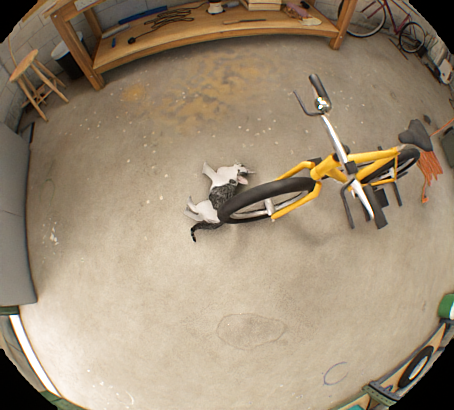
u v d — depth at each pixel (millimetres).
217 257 1020
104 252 1033
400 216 1032
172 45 1183
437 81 1433
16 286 746
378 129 1182
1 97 950
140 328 930
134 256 1027
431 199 1046
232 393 817
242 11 1210
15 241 871
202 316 949
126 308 957
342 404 657
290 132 1174
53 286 975
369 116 1208
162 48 1183
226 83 1273
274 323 928
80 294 970
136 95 1277
